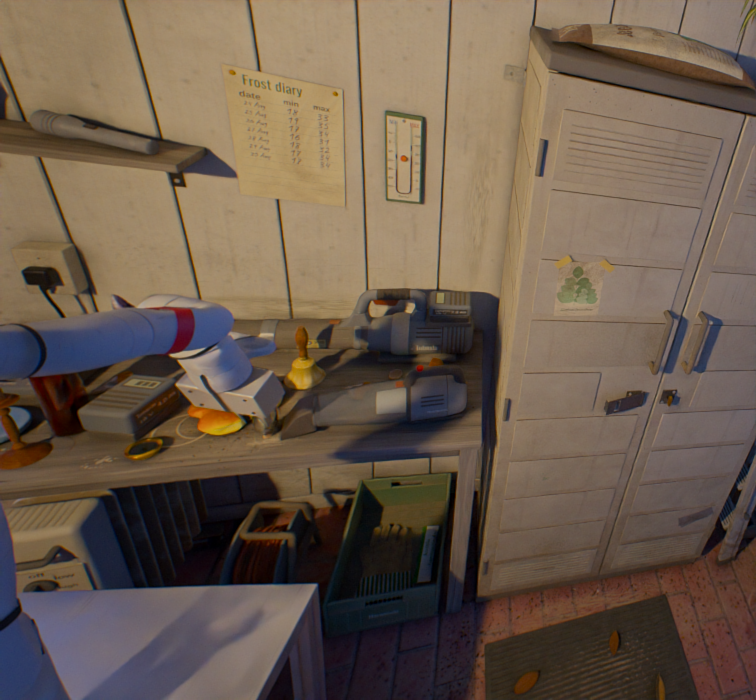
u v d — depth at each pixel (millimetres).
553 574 1620
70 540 1030
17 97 993
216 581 1505
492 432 1404
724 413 1452
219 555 1562
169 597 944
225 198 1170
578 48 963
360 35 1086
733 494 2060
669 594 1788
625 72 870
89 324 620
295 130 1138
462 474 1264
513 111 1262
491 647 1511
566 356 1160
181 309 723
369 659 1428
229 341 832
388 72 1136
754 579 1918
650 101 911
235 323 1196
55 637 873
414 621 1526
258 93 1083
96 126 989
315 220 1253
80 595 924
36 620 886
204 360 804
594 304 1106
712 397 1398
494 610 1603
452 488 1891
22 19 941
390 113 1166
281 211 1219
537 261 1012
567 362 1170
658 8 1240
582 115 884
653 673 1560
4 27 941
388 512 1771
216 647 899
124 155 991
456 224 1369
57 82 994
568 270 1041
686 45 986
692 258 1128
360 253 1330
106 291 1202
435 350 1356
